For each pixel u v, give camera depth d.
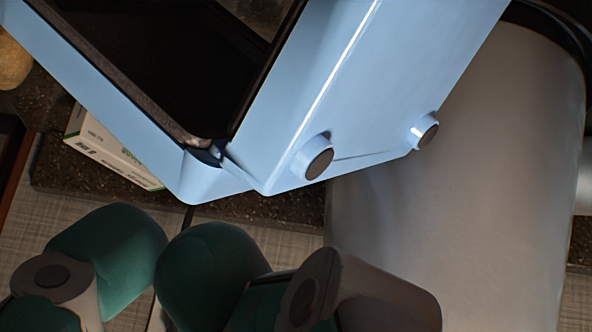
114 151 0.558
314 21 0.236
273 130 0.250
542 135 0.375
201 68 0.350
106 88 0.288
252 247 0.133
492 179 0.357
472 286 0.339
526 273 0.349
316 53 0.238
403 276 0.343
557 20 0.408
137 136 0.284
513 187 0.358
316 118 0.248
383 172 0.370
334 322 0.093
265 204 0.639
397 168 0.366
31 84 0.600
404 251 0.347
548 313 0.356
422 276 0.341
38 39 0.306
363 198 0.374
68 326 0.132
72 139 0.541
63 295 0.135
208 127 0.303
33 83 0.598
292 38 0.240
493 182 0.357
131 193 0.642
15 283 0.137
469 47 0.326
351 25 0.231
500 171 0.359
